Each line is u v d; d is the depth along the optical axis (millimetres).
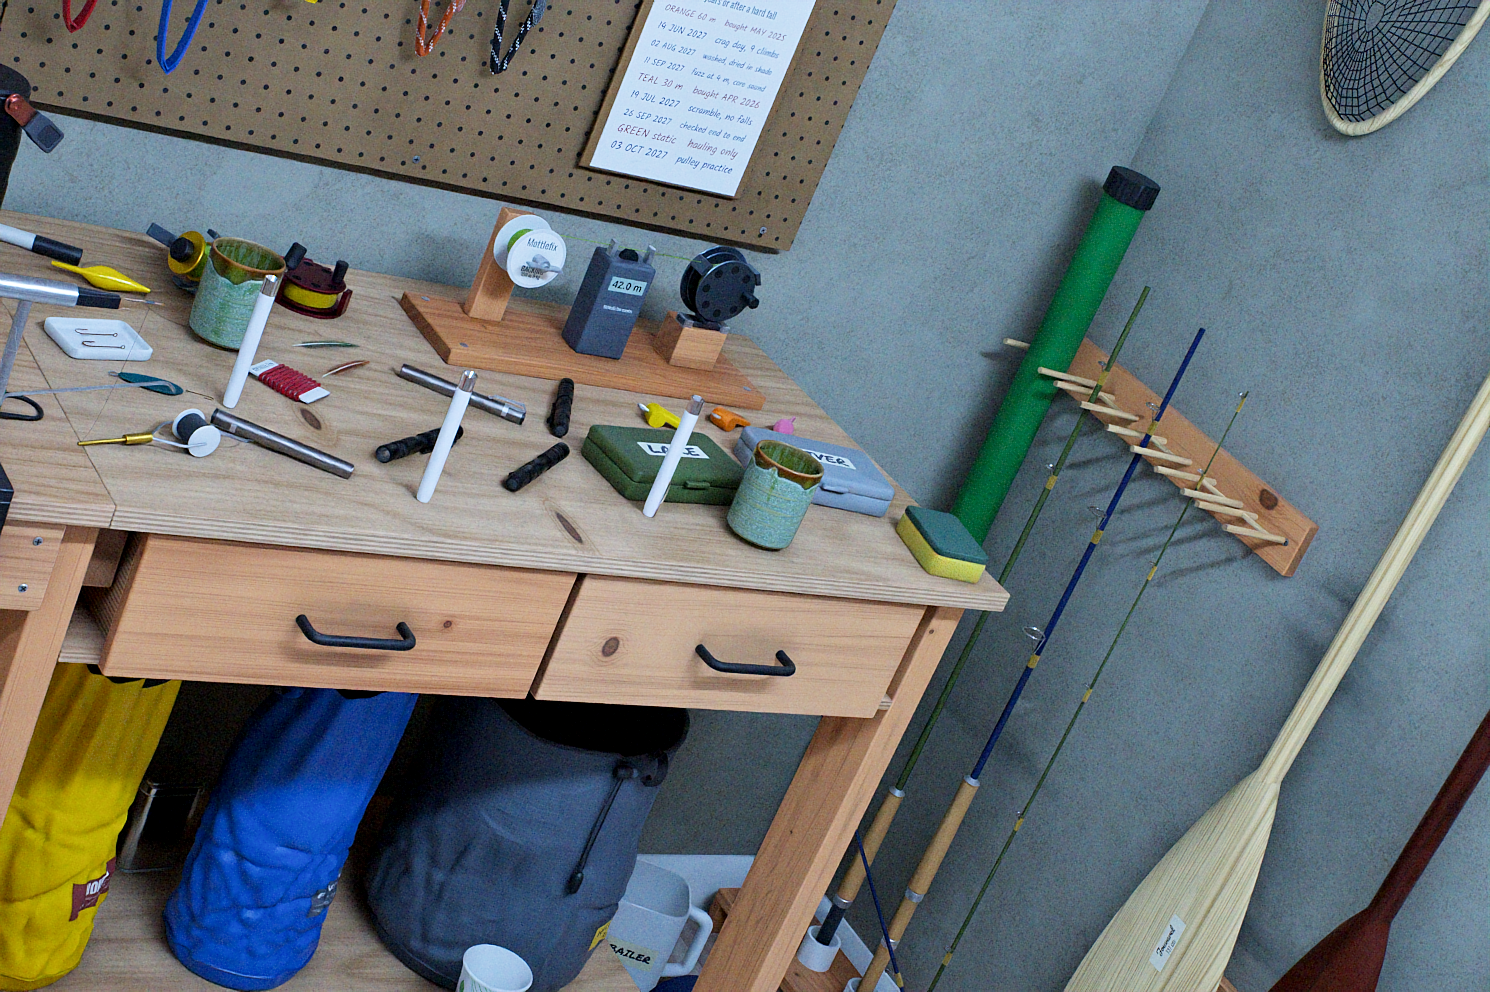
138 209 2481
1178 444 2976
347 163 2569
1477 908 2588
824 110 2804
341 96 2496
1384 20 2807
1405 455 2722
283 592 2082
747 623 2374
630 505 2345
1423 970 2636
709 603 2335
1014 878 3159
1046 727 3139
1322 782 2771
